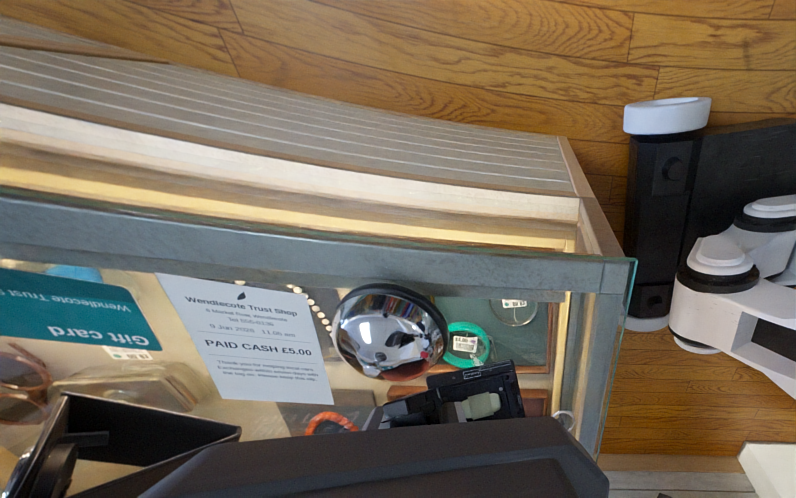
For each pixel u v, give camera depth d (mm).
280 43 933
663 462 1857
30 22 934
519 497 93
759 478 1763
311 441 107
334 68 954
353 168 461
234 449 102
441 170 535
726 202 1014
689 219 1031
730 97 1032
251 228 285
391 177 457
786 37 983
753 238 869
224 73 962
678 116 869
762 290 666
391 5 902
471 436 115
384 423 150
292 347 326
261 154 447
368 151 566
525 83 979
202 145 439
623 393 1630
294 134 575
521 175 571
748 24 961
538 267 306
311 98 890
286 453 101
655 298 1105
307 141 554
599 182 1116
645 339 1464
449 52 942
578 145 1059
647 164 920
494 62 955
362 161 513
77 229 279
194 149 440
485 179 525
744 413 1755
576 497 96
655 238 1031
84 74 630
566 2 911
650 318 1181
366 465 97
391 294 290
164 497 85
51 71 594
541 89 987
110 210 276
